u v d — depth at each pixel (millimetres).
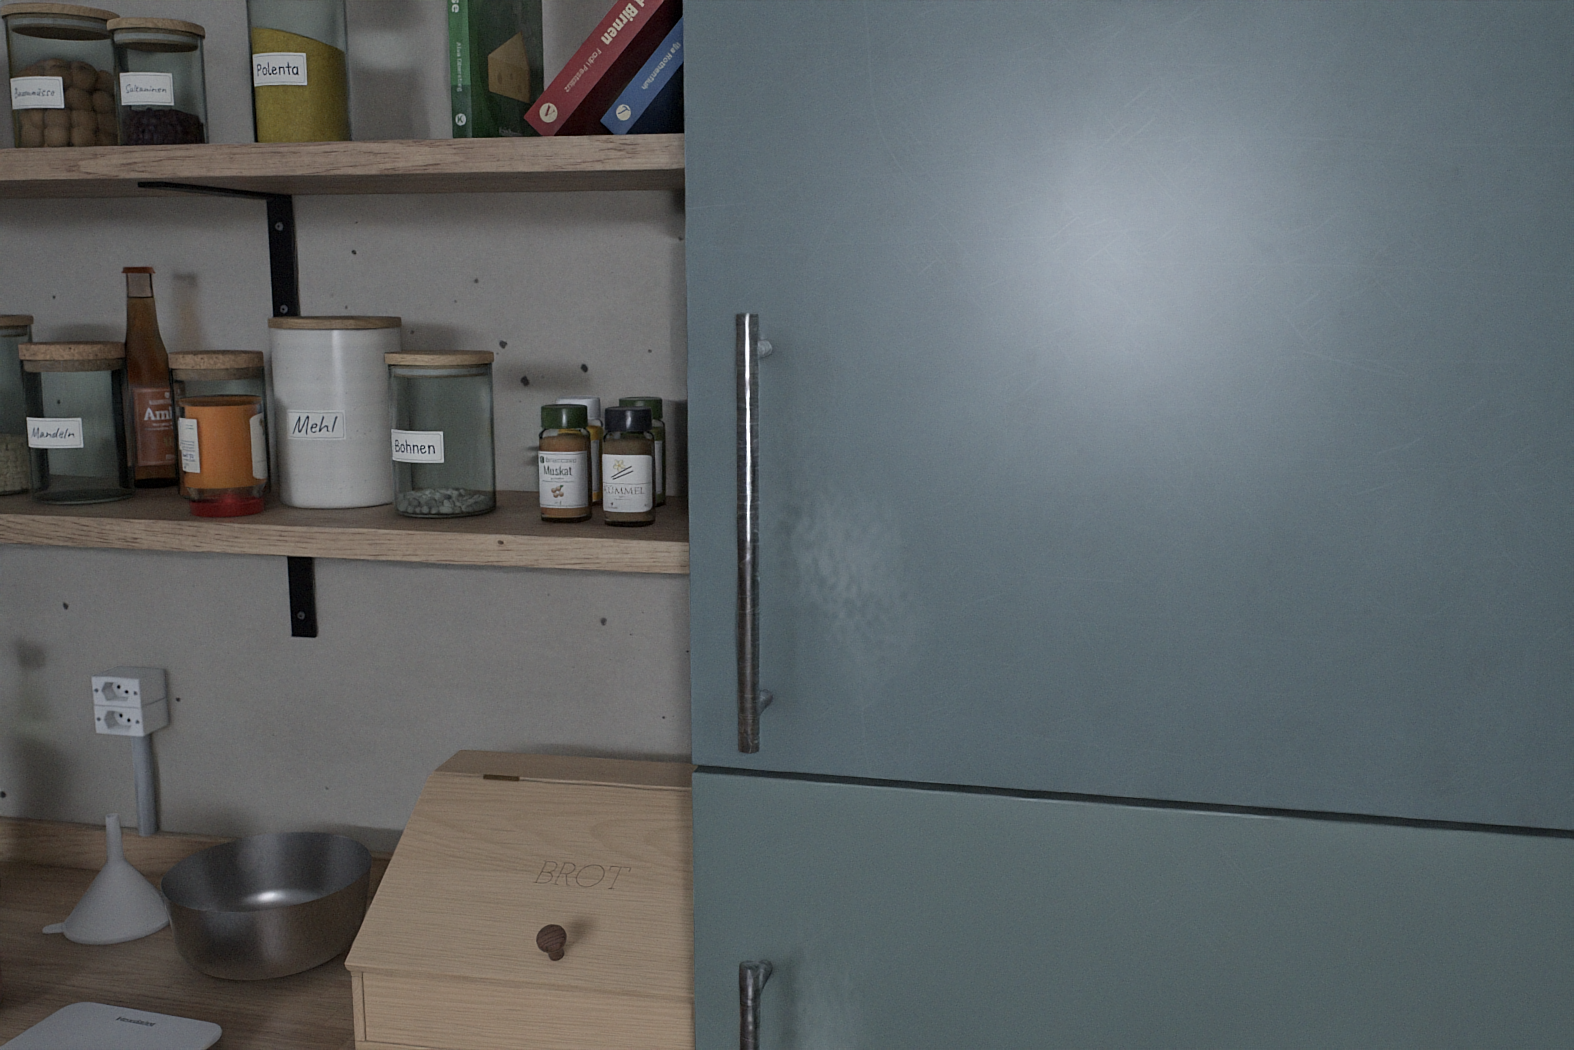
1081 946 814
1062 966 818
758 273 791
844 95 766
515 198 1443
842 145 770
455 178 1248
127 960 1445
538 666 1521
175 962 1441
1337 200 722
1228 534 760
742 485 768
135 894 1510
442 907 1277
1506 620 737
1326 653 759
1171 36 726
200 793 1639
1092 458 769
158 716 1613
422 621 1542
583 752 1526
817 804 835
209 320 1539
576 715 1521
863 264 778
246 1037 1298
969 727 807
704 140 786
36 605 1646
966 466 784
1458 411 725
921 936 834
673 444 1449
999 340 769
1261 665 767
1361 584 749
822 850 839
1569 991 760
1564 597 729
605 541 1212
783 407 801
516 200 1443
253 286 1521
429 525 1276
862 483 798
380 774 1584
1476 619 740
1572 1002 760
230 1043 1288
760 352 770
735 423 808
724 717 838
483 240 1458
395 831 1592
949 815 818
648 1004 1206
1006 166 754
